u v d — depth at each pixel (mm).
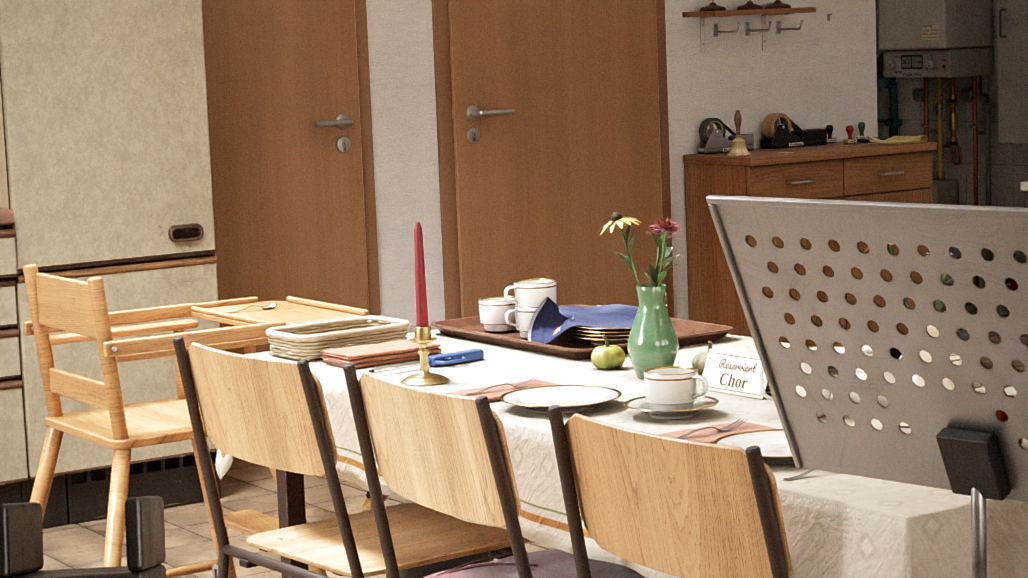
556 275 7469
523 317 4072
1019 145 9961
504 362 3850
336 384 3713
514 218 7351
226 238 6751
